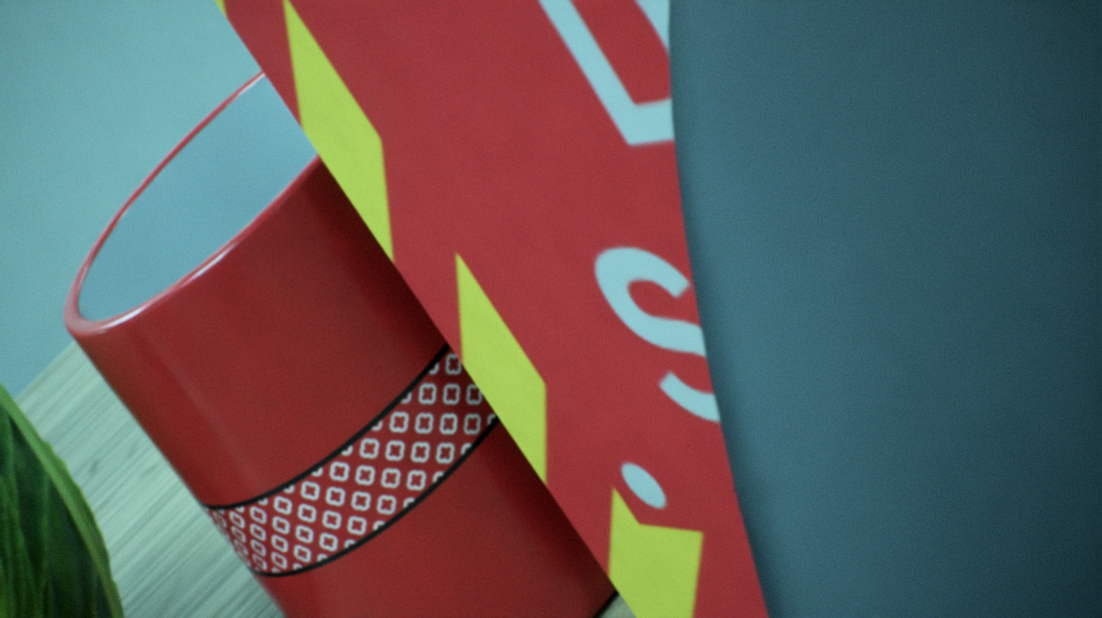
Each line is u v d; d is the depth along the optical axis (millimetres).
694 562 335
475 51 277
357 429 363
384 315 359
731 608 337
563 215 290
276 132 422
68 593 419
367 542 371
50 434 678
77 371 709
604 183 277
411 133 304
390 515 369
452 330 339
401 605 377
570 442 337
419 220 321
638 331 297
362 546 372
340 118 316
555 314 311
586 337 309
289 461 365
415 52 288
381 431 363
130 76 1127
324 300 355
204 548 528
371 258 357
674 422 308
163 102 1137
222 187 423
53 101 1108
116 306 402
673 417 307
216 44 1149
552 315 312
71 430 667
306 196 351
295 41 310
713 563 330
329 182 352
